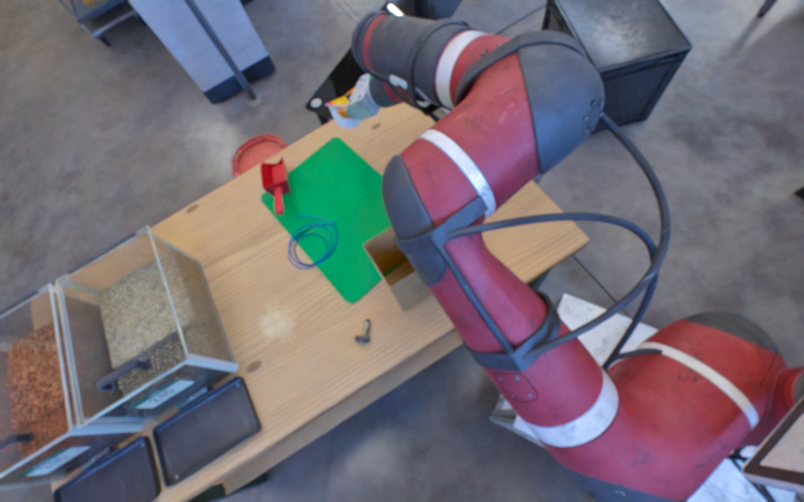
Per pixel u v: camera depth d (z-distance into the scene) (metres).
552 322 0.353
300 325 0.914
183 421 0.871
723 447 0.395
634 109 1.817
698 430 0.393
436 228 0.305
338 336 0.885
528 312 0.344
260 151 1.981
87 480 0.860
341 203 1.024
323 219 1.010
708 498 0.662
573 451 0.385
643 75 1.622
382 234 0.761
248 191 1.108
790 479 0.308
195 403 0.868
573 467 0.402
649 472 0.383
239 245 1.039
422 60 0.444
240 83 2.373
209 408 0.872
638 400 0.418
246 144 1.989
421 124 1.084
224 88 2.462
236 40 2.288
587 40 1.625
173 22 2.054
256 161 1.961
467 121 0.318
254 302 0.962
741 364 0.408
